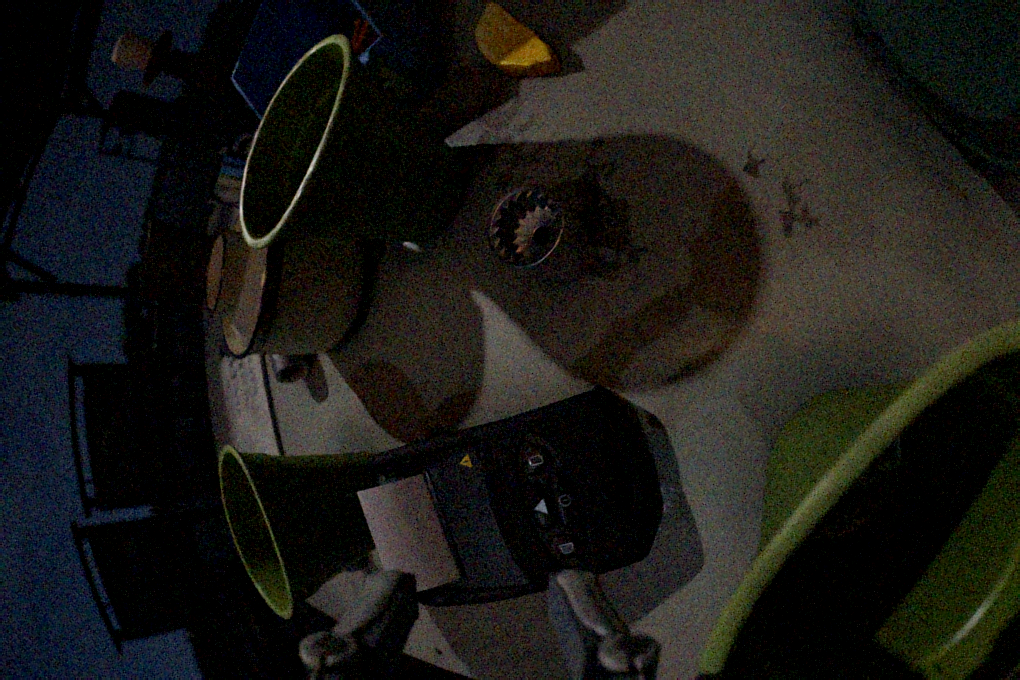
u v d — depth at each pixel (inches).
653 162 6.01
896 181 3.28
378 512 6.02
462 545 6.02
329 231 6.48
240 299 7.86
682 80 5.54
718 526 5.15
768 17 4.20
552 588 3.20
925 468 2.49
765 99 4.64
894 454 3.29
